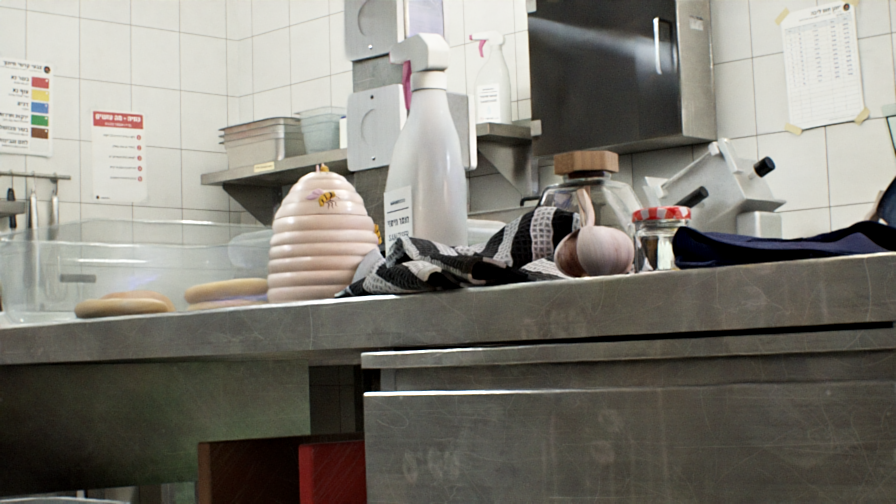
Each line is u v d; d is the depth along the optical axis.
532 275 1.206
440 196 1.600
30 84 4.793
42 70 4.828
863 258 0.911
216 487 1.538
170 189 5.164
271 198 5.207
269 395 1.964
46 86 4.835
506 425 1.103
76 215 4.893
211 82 5.318
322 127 5.087
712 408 0.982
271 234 1.909
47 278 4.800
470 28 4.636
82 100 4.936
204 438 1.886
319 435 1.642
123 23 5.070
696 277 0.994
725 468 0.974
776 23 3.887
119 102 5.039
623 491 1.030
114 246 4.989
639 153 4.189
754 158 3.934
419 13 1.668
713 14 4.029
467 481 1.128
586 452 1.053
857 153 3.727
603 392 1.044
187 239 5.201
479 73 4.357
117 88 5.037
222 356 1.544
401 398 1.178
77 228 4.892
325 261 1.343
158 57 5.164
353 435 1.674
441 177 1.514
